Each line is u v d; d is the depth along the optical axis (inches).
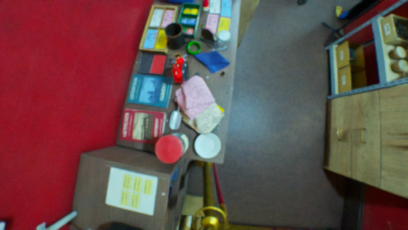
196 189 46.16
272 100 50.34
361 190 39.37
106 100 16.34
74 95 11.71
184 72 17.96
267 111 49.77
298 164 46.77
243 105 50.20
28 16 7.24
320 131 48.35
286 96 50.50
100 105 15.40
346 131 39.08
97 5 12.19
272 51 53.26
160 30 21.29
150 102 20.06
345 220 42.00
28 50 7.63
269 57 52.88
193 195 45.86
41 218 9.40
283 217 44.09
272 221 43.98
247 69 52.19
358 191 40.20
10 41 6.66
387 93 29.11
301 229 42.47
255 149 47.88
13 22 6.61
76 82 11.71
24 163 8.16
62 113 10.74
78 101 12.24
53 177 10.35
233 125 49.22
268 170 46.71
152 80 20.55
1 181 6.94
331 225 43.10
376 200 34.90
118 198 12.38
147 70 20.88
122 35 17.05
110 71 16.19
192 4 21.55
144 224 12.08
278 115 49.50
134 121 19.50
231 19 22.19
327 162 45.48
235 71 52.11
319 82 51.19
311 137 48.10
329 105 48.67
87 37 11.95
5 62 6.62
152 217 12.19
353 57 46.41
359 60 44.69
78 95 12.15
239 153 47.78
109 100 16.92
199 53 20.92
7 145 7.16
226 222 13.53
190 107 16.62
